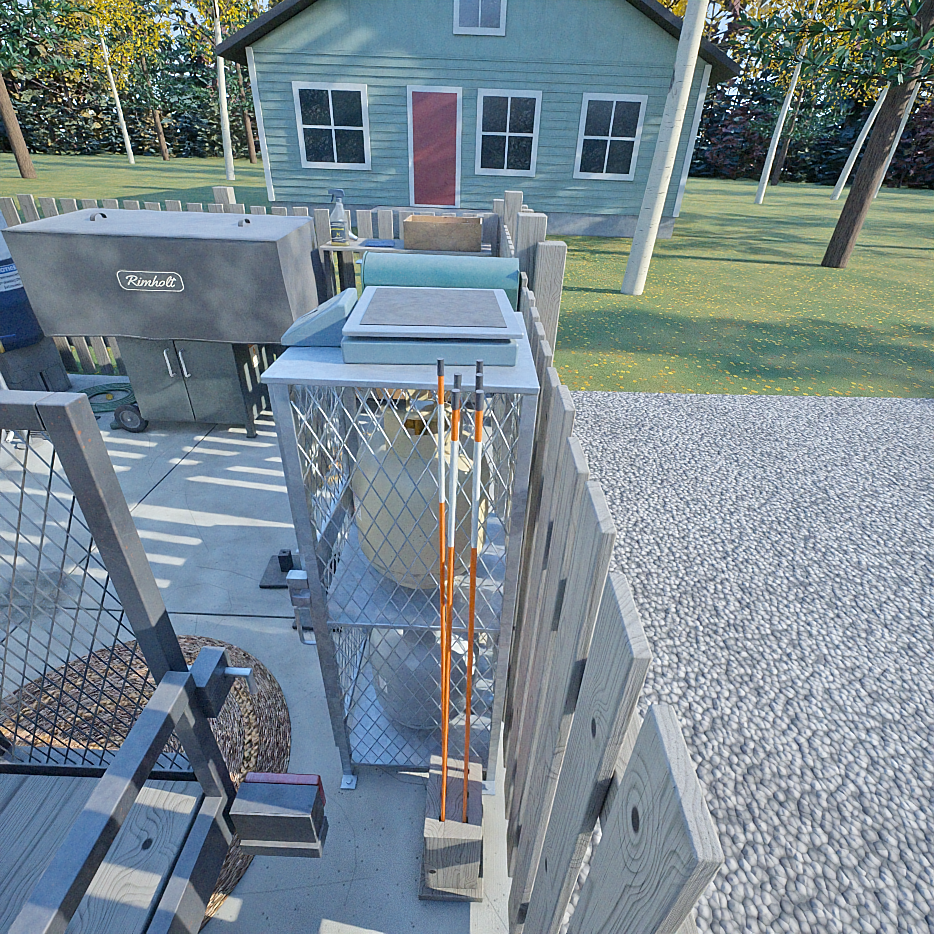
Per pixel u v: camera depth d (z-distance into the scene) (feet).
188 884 2.556
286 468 3.005
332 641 3.734
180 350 8.792
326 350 2.921
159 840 2.727
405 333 2.648
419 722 4.491
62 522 7.538
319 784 3.047
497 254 10.451
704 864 0.855
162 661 2.499
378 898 3.873
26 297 10.038
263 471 8.903
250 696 5.245
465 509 3.410
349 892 3.898
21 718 4.964
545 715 2.413
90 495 2.005
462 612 3.688
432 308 3.003
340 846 4.154
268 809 2.894
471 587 2.345
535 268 5.299
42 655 5.590
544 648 2.525
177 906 2.468
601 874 1.384
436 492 2.970
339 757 4.762
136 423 9.840
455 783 3.727
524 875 2.910
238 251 7.744
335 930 3.705
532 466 3.395
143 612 2.329
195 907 2.634
